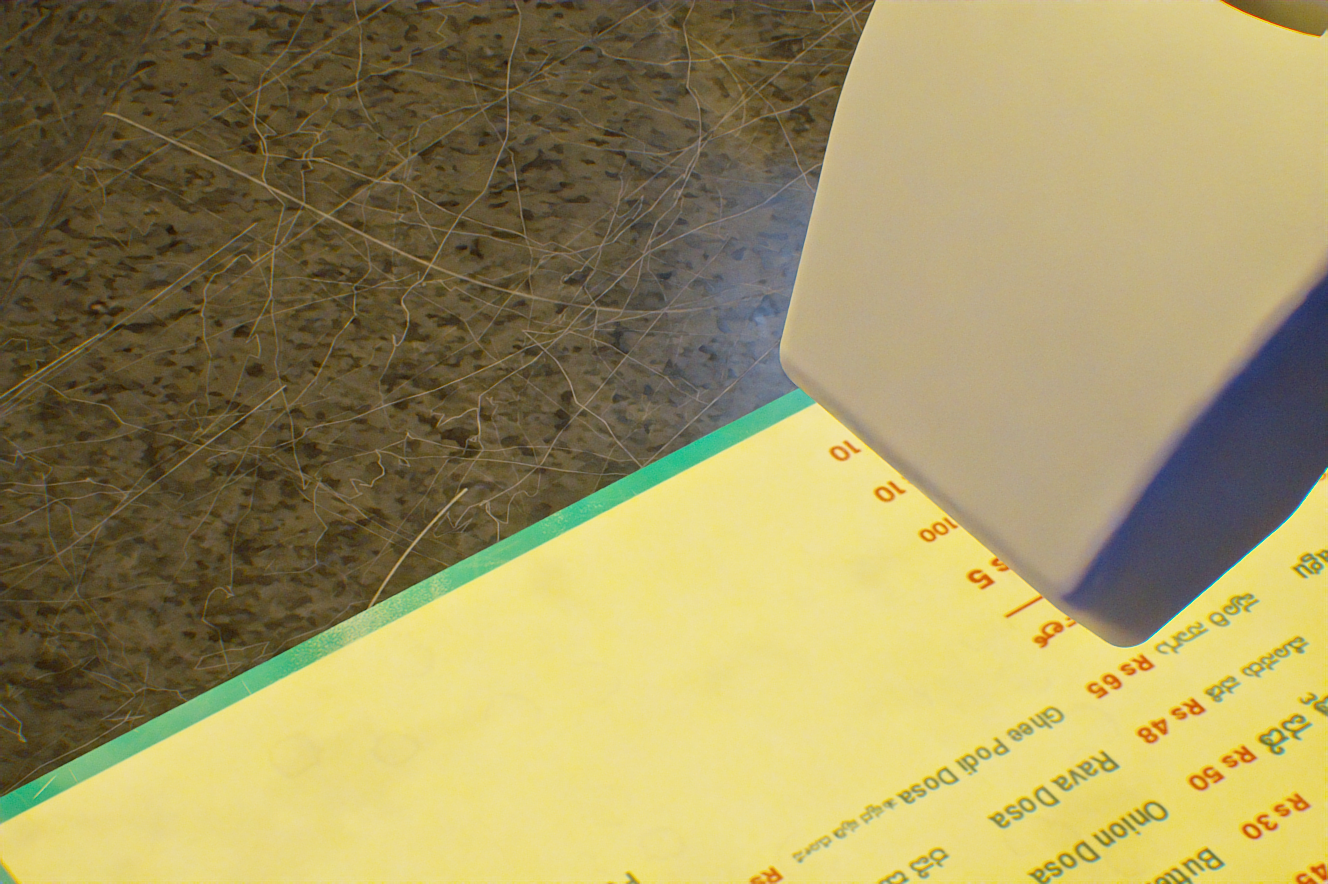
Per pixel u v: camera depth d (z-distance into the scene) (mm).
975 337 471
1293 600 596
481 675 585
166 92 687
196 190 668
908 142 480
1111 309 456
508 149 675
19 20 1172
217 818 566
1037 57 468
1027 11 471
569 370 635
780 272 652
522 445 622
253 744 576
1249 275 444
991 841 562
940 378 476
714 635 591
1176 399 449
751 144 676
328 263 654
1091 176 460
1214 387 445
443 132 679
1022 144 468
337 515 611
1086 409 458
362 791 569
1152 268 452
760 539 606
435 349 639
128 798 569
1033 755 573
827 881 557
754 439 622
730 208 664
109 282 651
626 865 559
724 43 696
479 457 621
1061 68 466
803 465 617
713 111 682
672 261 654
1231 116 450
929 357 477
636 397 630
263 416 628
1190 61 455
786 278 651
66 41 1164
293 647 591
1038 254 464
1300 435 456
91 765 573
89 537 608
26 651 591
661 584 599
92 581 601
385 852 561
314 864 559
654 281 650
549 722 579
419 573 602
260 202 665
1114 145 459
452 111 683
